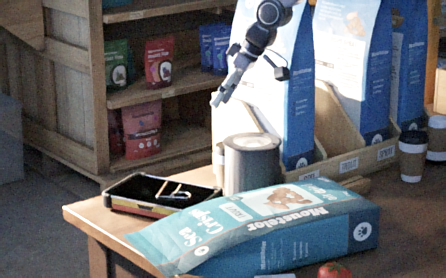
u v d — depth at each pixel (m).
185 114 4.315
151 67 3.766
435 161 2.149
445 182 2.051
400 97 2.161
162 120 4.305
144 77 3.977
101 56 3.580
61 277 3.181
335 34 2.109
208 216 1.675
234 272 1.596
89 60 3.566
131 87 3.827
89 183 3.966
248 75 1.979
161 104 4.279
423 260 1.687
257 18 1.726
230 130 2.035
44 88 3.964
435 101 2.542
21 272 3.219
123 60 3.765
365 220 1.696
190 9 3.749
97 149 3.677
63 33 3.772
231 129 2.031
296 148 1.961
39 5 3.771
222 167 1.962
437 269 1.653
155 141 3.860
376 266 1.666
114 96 3.702
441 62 4.946
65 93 3.868
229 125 2.033
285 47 1.897
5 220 3.645
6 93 4.299
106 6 3.669
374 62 2.059
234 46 1.774
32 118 4.170
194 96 4.227
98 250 1.931
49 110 3.970
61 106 3.921
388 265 1.670
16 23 3.727
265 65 1.936
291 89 1.910
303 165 1.989
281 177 1.936
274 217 1.650
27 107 4.188
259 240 1.597
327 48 2.131
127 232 1.815
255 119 1.974
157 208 1.855
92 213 1.905
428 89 2.626
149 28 4.132
